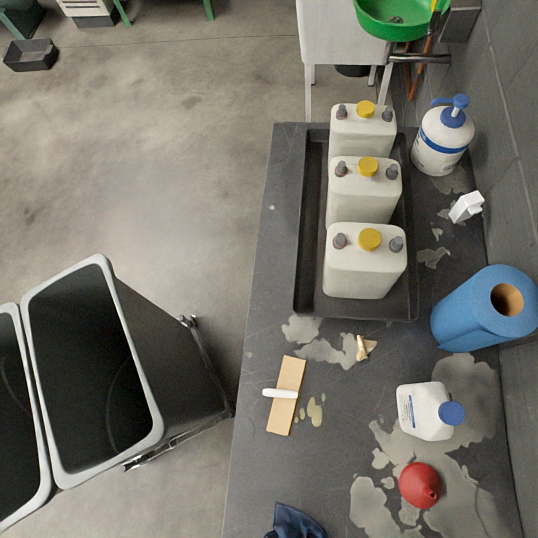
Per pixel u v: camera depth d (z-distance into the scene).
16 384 0.950
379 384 0.725
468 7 0.879
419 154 0.877
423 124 0.815
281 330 0.790
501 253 0.744
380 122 0.736
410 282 0.791
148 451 1.250
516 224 0.686
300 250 0.841
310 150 0.970
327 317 0.779
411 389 0.606
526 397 0.611
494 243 0.779
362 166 0.659
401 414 0.668
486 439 0.660
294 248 0.864
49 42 2.582
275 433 0.706
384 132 0.731
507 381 0.678
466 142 0.783
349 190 0.681
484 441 0.659
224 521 0.647
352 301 0.795
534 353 0.598
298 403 0.726
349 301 0.796
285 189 0.933
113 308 1.061
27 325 0.768
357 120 0.740
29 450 0.891
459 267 0.807
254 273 0.849
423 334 0.756
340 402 0.719
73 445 0.703
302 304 0.804
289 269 0.844
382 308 0.783
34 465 0.881
